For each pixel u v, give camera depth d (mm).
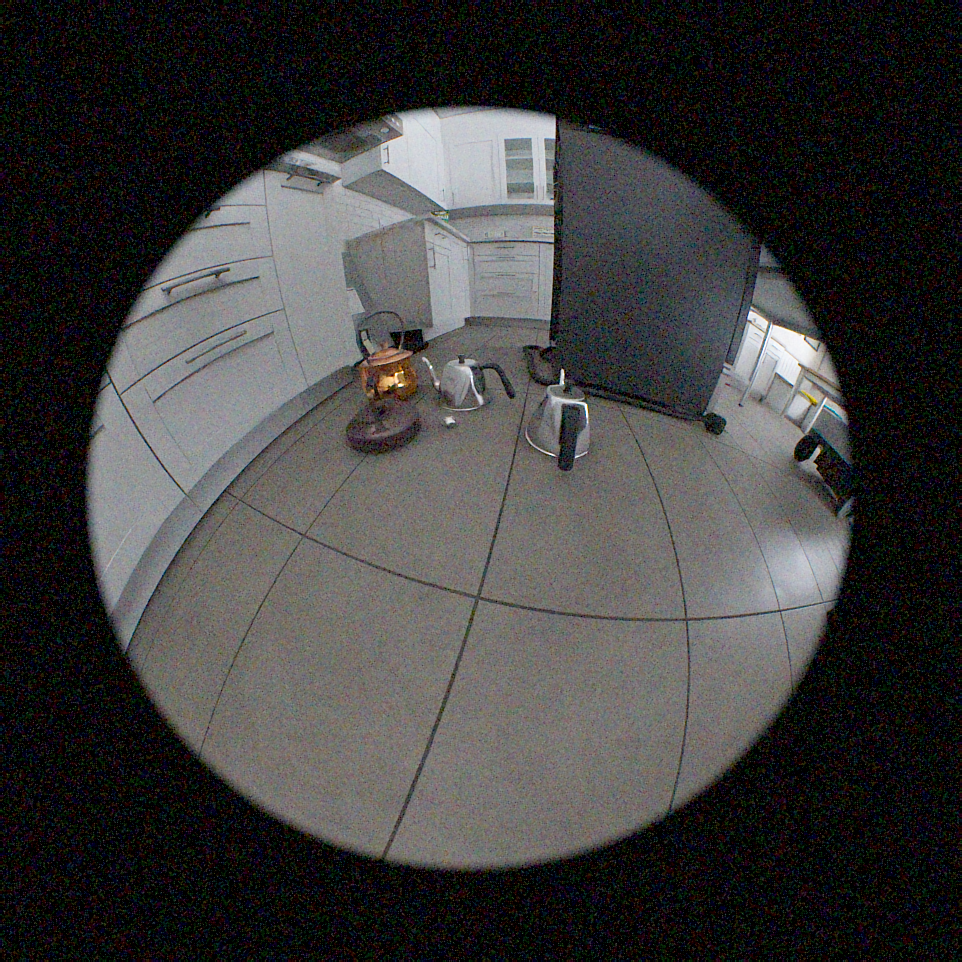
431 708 169
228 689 127
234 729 88
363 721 150
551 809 70
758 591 175
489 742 140
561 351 616
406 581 278
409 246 888
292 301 409
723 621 172
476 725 155
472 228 1495
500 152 584
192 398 250
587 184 197
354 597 260
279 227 220
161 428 187
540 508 353
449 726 154
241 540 314
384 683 186
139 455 143
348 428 473
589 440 437
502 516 346
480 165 740
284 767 79
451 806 82
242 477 457
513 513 349
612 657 190
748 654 118
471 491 384
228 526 337
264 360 417
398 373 590
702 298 299
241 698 126
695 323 365
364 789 87
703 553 257
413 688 184
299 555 300
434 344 1292
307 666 186
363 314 1158
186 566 250
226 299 228
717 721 79
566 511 346
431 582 277
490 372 809
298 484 419
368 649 213
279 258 288
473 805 83
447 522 342
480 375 557
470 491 384
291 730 120
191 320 171
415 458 453
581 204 254
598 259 367
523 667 199
